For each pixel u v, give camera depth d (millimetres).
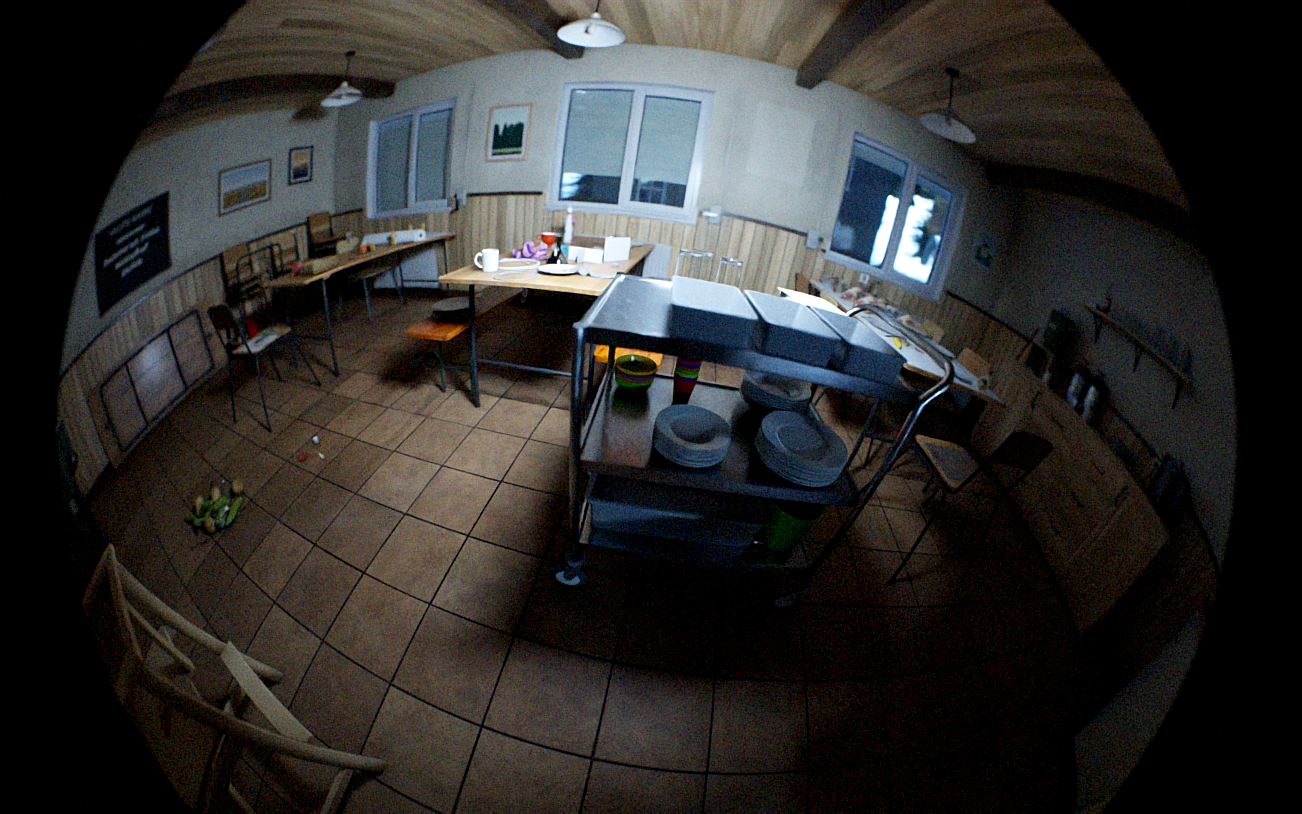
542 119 2267
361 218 2840
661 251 2818
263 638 606
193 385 1434
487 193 2700
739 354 640
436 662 808
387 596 926
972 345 2761
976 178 1802
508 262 1595
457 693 752
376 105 2010
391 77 1707
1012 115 748
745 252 2796
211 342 1593
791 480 833
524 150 2440
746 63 1786
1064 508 1247
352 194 2651
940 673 874
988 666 848
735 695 873
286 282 1389
